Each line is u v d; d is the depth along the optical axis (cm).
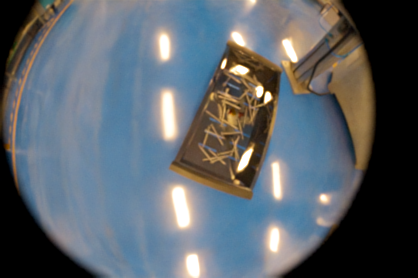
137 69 41.8
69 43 48.1
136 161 33.4
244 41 47.6
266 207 29.5
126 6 55.8
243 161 34.0
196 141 35.5
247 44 47.1
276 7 64.5
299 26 59.8
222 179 27.5
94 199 28.6
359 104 24.3
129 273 18.3
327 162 32.8
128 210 28.7
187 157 34.2
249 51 37.3
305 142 35.7
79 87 39.6
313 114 39.2
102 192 29.7
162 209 29.6
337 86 37.0
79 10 61.5
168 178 32.4
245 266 20.9
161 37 46.5
